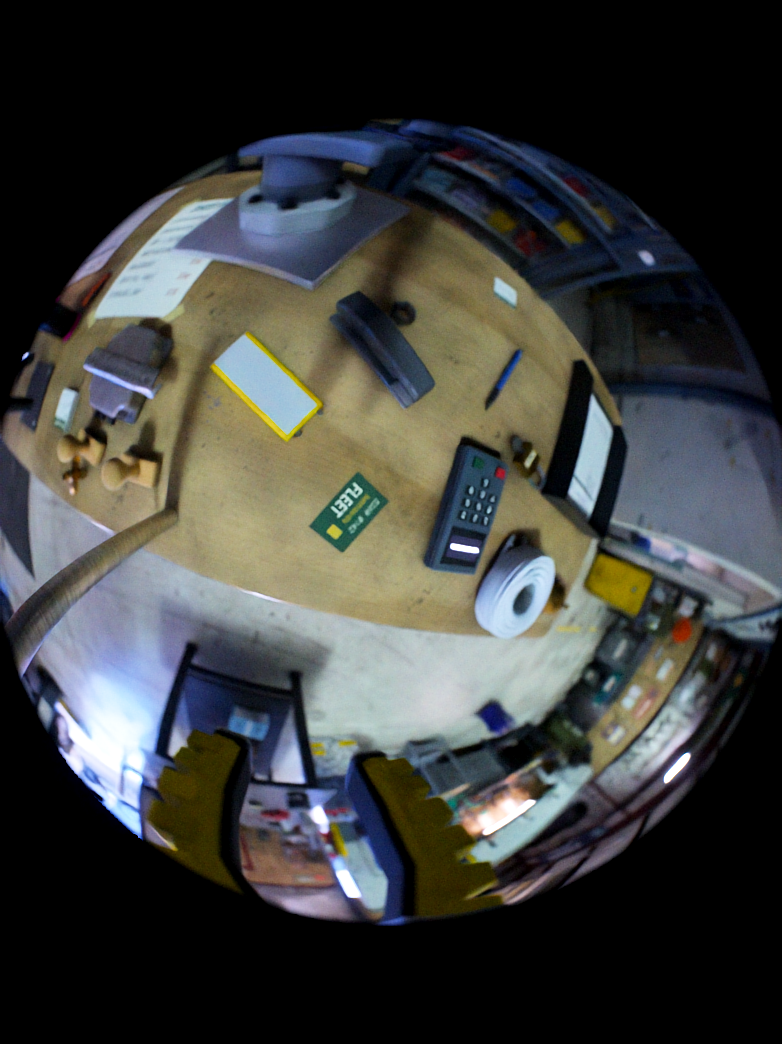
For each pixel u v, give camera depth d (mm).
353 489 293
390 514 318
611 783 1612
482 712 2337
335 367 249
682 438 812
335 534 299
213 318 177
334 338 238
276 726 1228
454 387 303
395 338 216
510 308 298
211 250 119
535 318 318
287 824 678
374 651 1562
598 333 1523
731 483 416
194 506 231
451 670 1915
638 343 1070
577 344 371
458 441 325
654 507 1020
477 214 570
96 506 167
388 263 222
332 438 270
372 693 1676
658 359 903
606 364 1466
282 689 1215
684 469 807
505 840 1081
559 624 2493
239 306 184
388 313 248
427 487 326
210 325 179
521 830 1221
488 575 391
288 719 1488
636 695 2623
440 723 2185
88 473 151
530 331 322
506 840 1077
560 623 2497
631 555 1922
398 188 430
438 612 389
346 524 300
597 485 480
